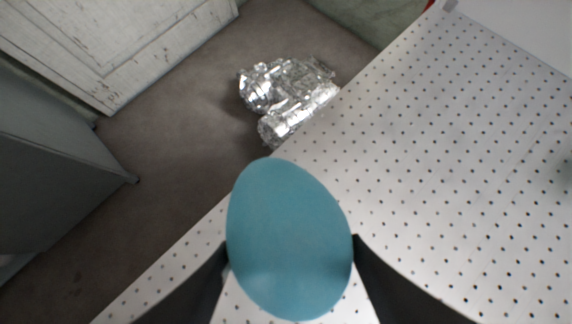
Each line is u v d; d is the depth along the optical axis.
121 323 0.334
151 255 1.159
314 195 0.094
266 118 1.072
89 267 1.154
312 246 0.082
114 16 1.089
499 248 0.342
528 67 0.432
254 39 1.541
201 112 1.392
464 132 0.399
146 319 0.066
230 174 1.268
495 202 0.362
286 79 1.121
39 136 0.772
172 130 1.364
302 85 1.111
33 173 0.765
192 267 0.353
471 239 0.347
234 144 1.320
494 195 0.365
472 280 0.331
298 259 0.080
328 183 0.383
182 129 1.363
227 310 0.333
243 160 1.289
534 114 0.403
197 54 1.525
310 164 0.394
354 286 0.337
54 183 0.846
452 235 0.350
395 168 0.385
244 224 0.089
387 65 0.446
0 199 0.741
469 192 0.368
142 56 1.307
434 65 0.442
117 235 1.196
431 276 0.335
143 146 1.342
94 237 1.198
